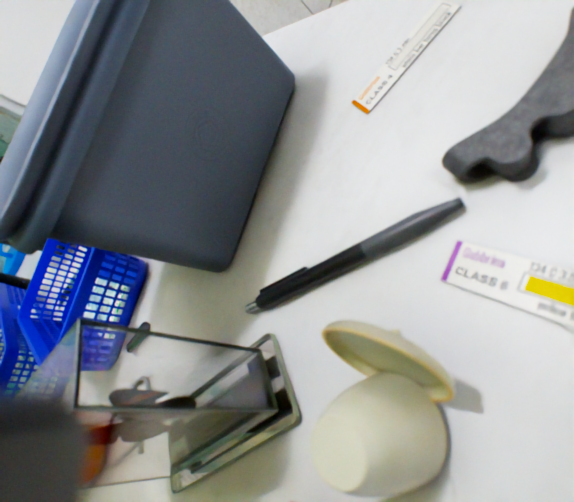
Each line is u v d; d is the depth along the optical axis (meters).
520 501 0.117
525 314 0.132
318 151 0.239
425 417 0.130
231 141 0.242
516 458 0.121
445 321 0.151
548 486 0.113
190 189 0.228
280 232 0.239
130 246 0.208
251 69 0.244
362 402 0.127
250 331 0.230
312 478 0.170
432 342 0.152
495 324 0.138
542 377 0.123
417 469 0.122
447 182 0.170
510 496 0.119
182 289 0.301
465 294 0.149
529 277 0.134
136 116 0.195
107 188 0.192
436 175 0.175
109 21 0.170
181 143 0.218
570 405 0.116
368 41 0.239
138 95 0.194
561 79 0.132
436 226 0.167
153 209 0.212
